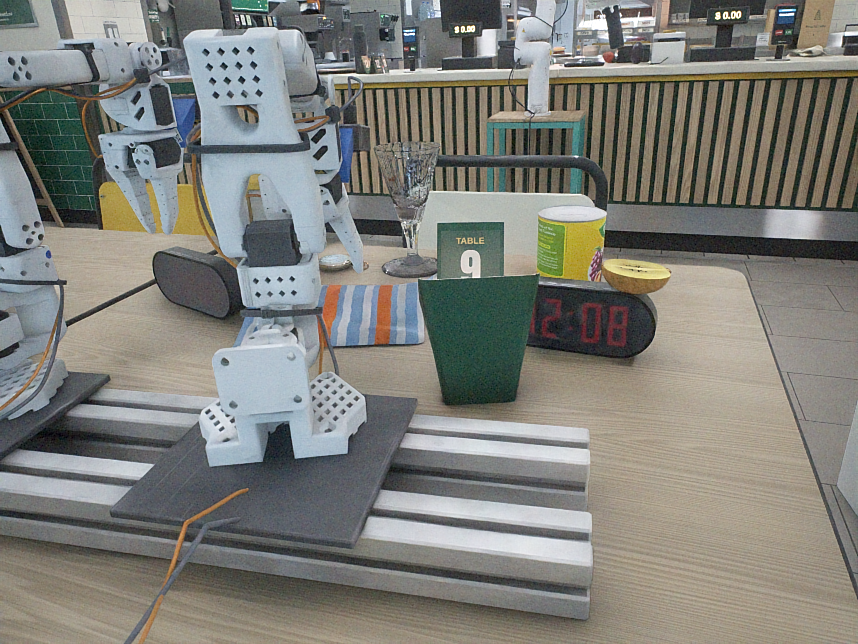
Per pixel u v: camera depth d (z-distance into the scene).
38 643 0.329
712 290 0.746
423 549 0.331
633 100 3.005
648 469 0.441
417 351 0.628
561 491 0.400
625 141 3.072
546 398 0.535
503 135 3.160
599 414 0.509
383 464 0.383
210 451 0.382
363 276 0.843
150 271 0.901
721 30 3.040
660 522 0.393
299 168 0.384
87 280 0.876
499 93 3.172
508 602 0.333
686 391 0.536
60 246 1.045
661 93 2.955
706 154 2.981
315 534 0.330
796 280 2.811
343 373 0.592
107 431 0.464
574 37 4.750
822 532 0.379
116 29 4.150
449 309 0.489
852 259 3.018
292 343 0.353
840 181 2.851
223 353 0.347
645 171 3.098
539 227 0.710
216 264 0.696
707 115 2.915
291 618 0.337
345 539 0.326
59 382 0.492
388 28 8.618
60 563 0.381
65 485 0.387
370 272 0.857
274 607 0.344
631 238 3.311
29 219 0.462
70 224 4.358
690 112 2.936
